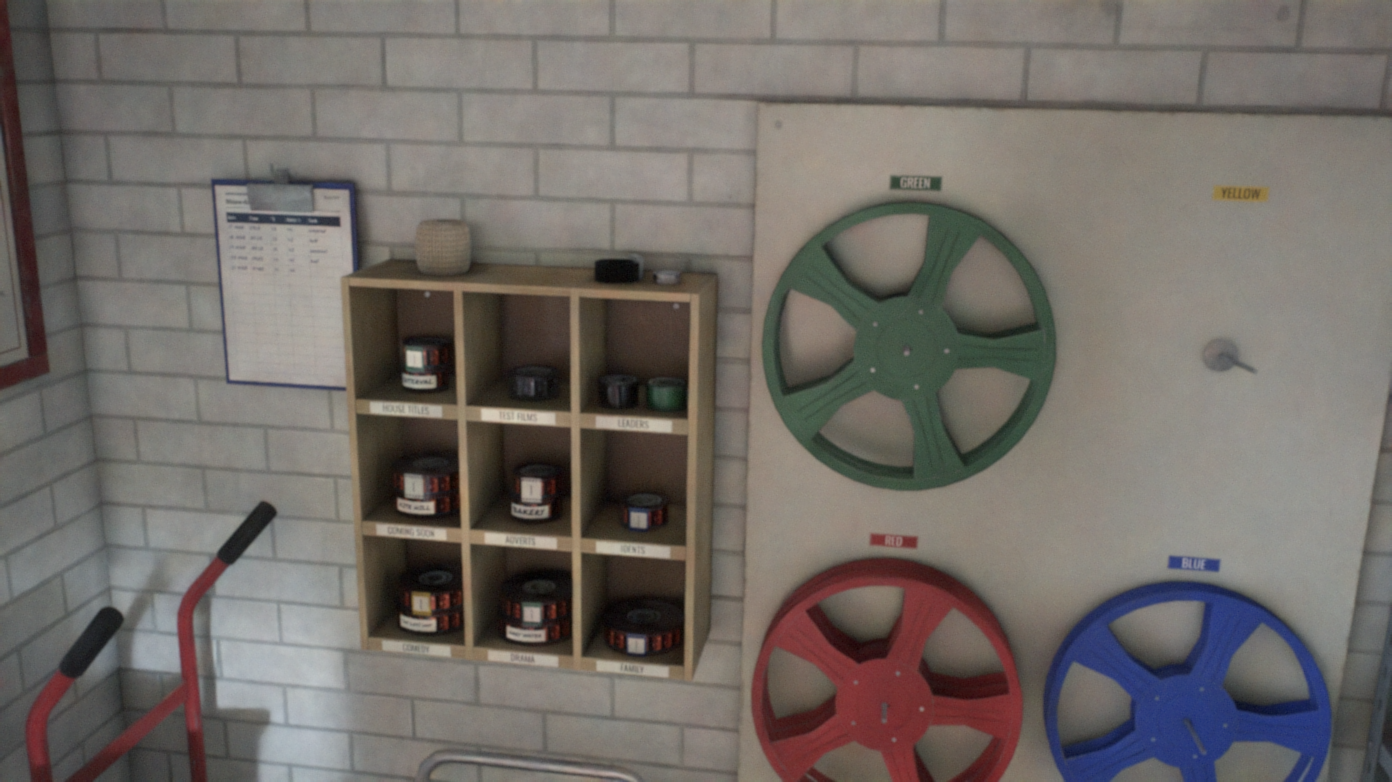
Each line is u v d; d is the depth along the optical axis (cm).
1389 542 172.3
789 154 170.6
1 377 176.7
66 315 193.2
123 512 204.2
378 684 204.4
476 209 181.8
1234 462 171.1
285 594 203.1
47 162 186.9
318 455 195.8
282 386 190.6
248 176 186.3
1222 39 160.1
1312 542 172.0
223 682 209.2
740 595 190.1
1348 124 158.3
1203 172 162.5
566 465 188.8
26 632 188.3
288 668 206.5
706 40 170.6
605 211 178.7
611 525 178.4
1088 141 163.9
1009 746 174.3
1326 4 157.1
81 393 197.8
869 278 173.0
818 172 170.5
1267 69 160.1
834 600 185.6
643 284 168.3
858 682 176.5
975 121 165.5
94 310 196.0
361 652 203.4
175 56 183.5
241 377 191.1
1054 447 174.6
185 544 203.8
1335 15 157.3
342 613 202.2
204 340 194.1
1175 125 161.6
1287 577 173.8
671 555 171.8
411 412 172.8
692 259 178.4
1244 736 173.5
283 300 186.9
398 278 169.4
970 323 172.2
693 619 173.7
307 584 201.9
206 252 190.4
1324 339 165.2
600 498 184.2
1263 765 181.1
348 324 171.1
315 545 199.9
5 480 181.9
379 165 182.5
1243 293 165.4
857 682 176.4
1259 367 167.4
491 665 200.1
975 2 163.8
